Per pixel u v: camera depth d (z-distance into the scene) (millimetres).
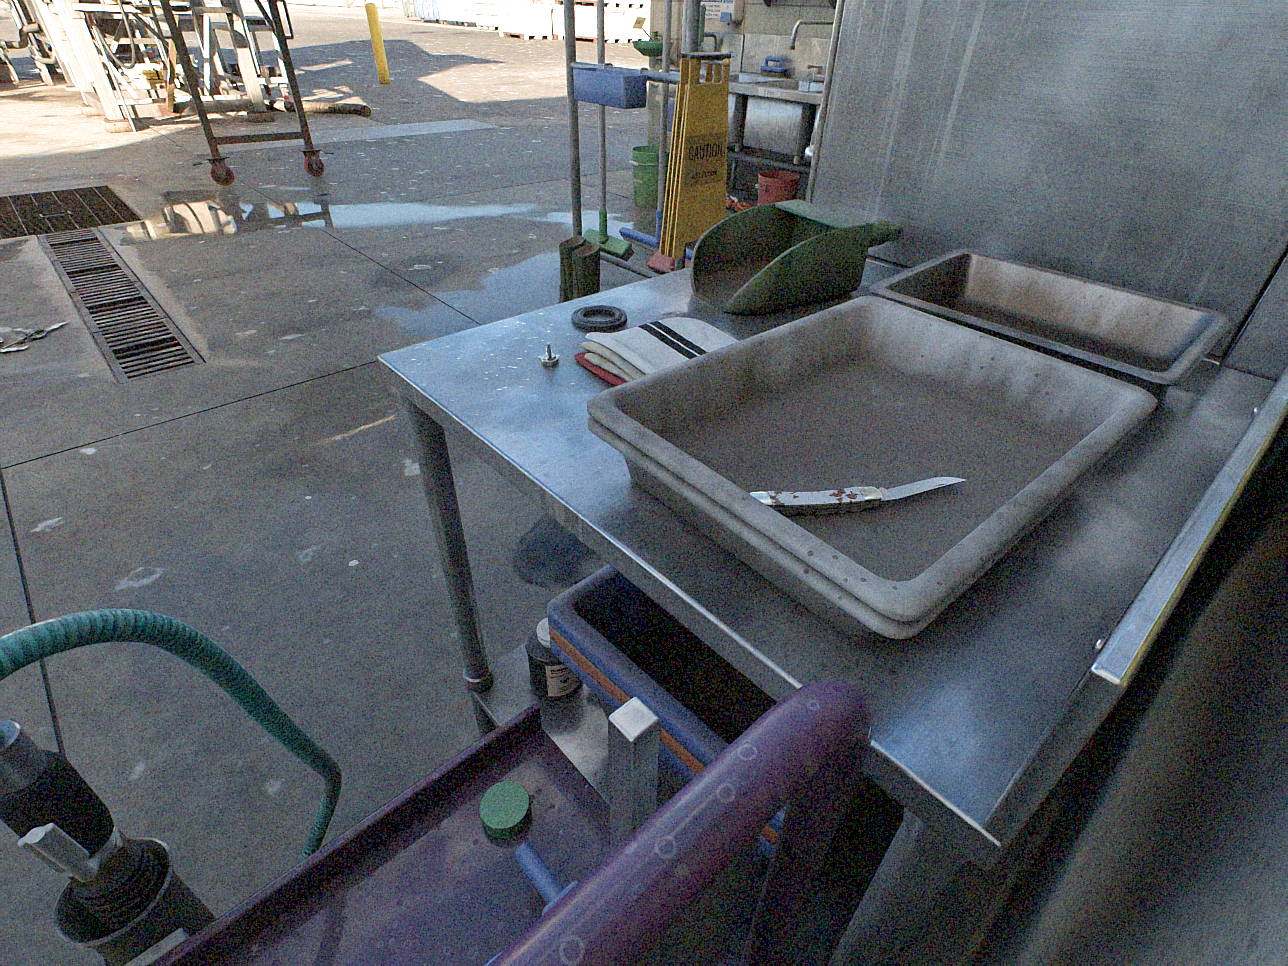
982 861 334
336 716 1348
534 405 654
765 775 209
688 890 186
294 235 3959
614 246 2895
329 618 1557
